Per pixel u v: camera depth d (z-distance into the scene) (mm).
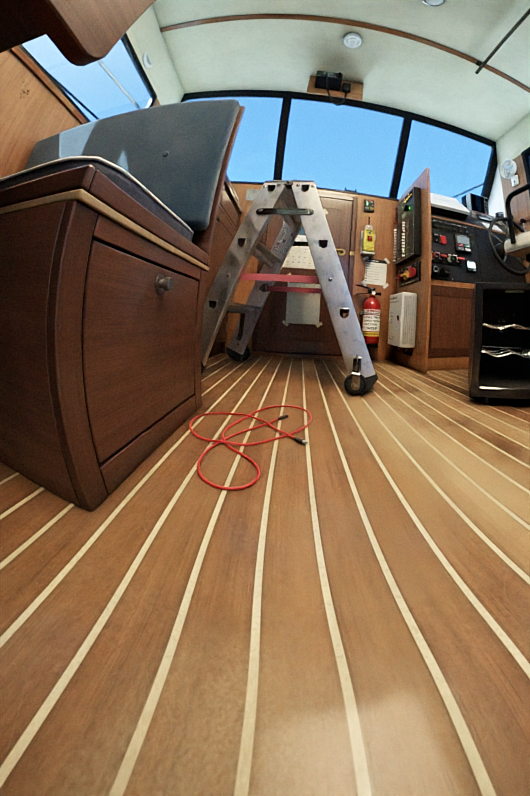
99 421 197
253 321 1271
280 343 1561
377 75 1440
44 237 139
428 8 819
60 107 425
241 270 901
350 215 1703
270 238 1585
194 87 1386
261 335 1540
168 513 195
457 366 1389
